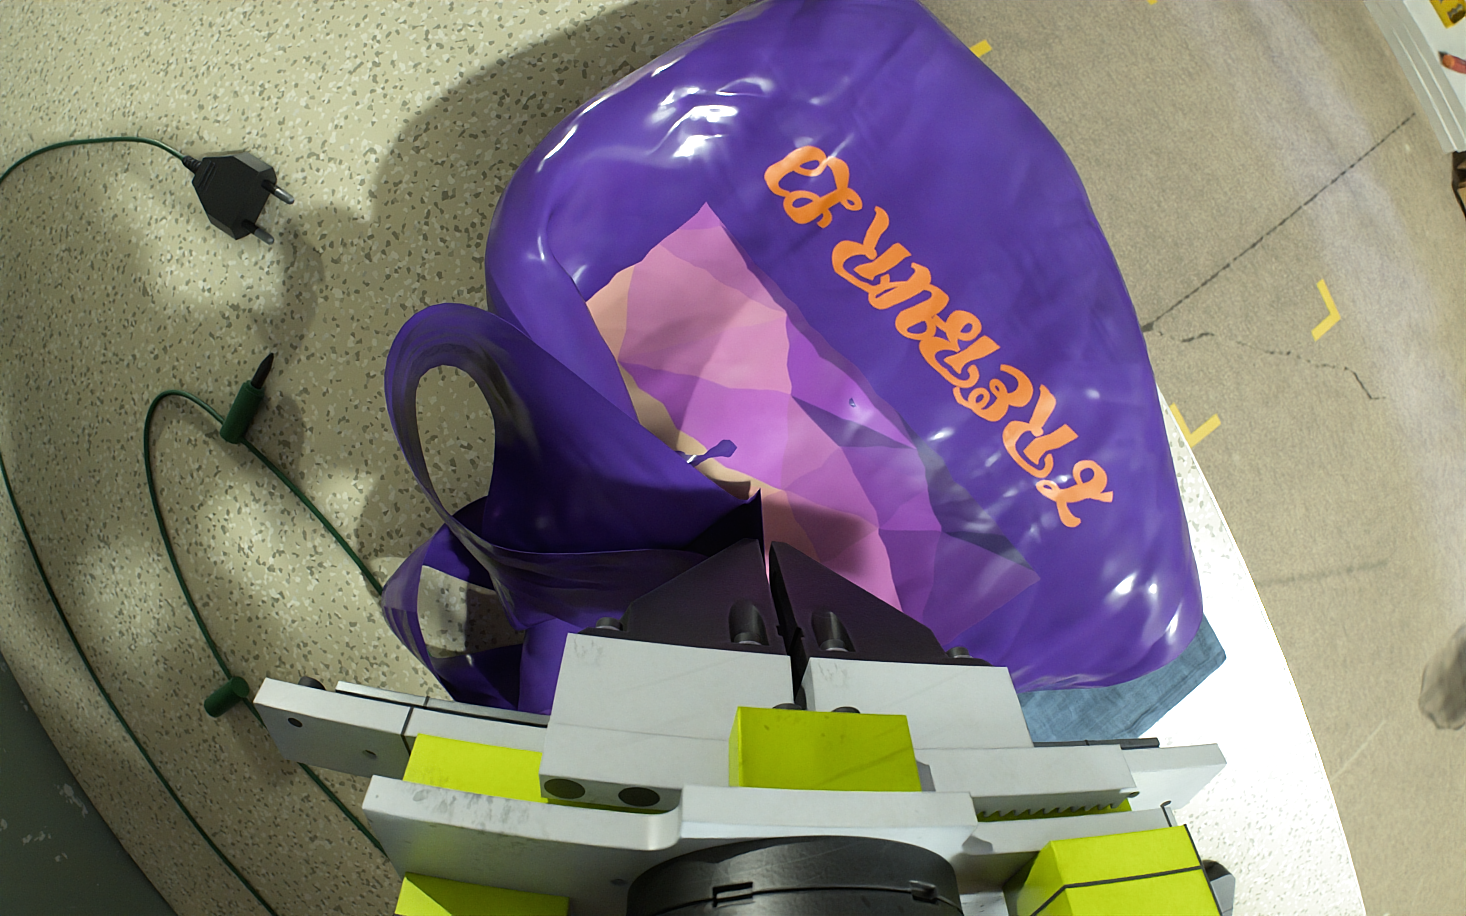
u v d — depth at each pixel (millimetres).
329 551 267
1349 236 1002
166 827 278
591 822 96
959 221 210
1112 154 983
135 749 273
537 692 235
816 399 199
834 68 200
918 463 204
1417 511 1050
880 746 105
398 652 271
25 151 244
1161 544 211
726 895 88
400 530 267
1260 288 1006
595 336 189
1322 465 1035
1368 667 1075
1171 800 141
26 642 267
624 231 208
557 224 193
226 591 267
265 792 276
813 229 209
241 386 251
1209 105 978
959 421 203
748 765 98
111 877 265
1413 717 1092
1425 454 1041
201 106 248
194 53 245
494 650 270
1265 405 1023
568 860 96
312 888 281
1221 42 968
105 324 255
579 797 104
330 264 257
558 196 182
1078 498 207
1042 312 209
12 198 246
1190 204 992
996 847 103
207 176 237
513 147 255
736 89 195
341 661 271
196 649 269
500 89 252
